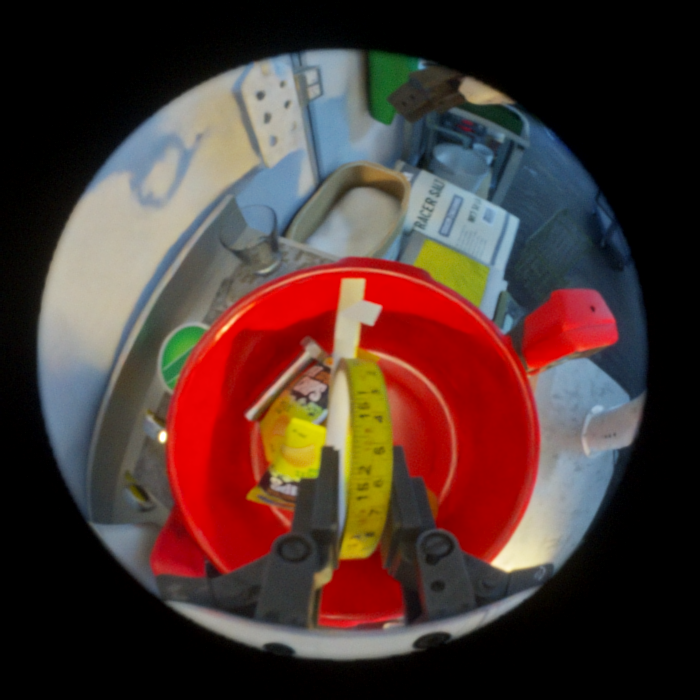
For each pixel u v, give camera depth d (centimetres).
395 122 91.6
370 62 41.1
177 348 37.9
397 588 23.2
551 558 36.4
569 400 47.5
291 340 38.0
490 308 78.0
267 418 34.4
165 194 30.1
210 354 28.9
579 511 39.2
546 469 44.1
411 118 15.7
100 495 31.1
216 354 29.7
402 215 63.5
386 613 19.0
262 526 32.4
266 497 30.1
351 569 29.2
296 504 8.3
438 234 95.3
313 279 29.3
